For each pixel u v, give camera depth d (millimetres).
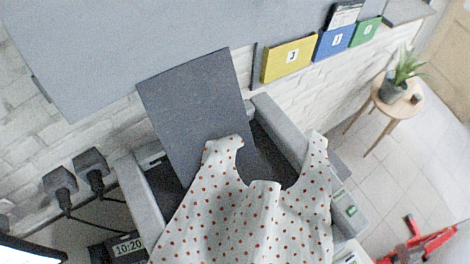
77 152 465
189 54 340
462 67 1625
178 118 371
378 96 1224
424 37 1909
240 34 367
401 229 1284
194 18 294
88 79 262
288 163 483
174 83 347
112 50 256
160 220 374
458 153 1639
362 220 385
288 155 476
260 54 578
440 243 840
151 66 314
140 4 233
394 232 1276
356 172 1511
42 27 173
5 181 353
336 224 413
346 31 686
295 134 479
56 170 442
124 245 496
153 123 352
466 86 1663
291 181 461
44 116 344
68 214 419
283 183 459
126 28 246
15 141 326
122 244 496
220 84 387
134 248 497
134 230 520
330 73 942
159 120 356
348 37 724
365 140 1657
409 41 1343
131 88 321
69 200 438
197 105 380
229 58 378
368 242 1248
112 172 596
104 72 271
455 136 1749
